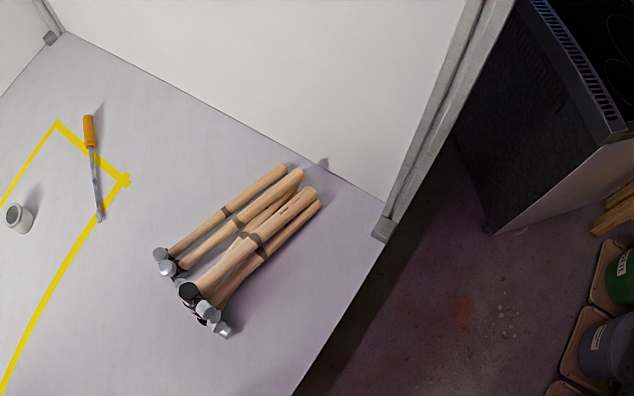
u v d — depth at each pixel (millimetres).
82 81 968
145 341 729
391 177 737
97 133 903
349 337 1439
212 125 912
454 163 1709
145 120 916
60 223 813
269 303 769
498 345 1426
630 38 866
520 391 1353
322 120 700
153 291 768
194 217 829
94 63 992
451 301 1491
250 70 683
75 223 815
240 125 912
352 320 1462
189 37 691
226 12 562
